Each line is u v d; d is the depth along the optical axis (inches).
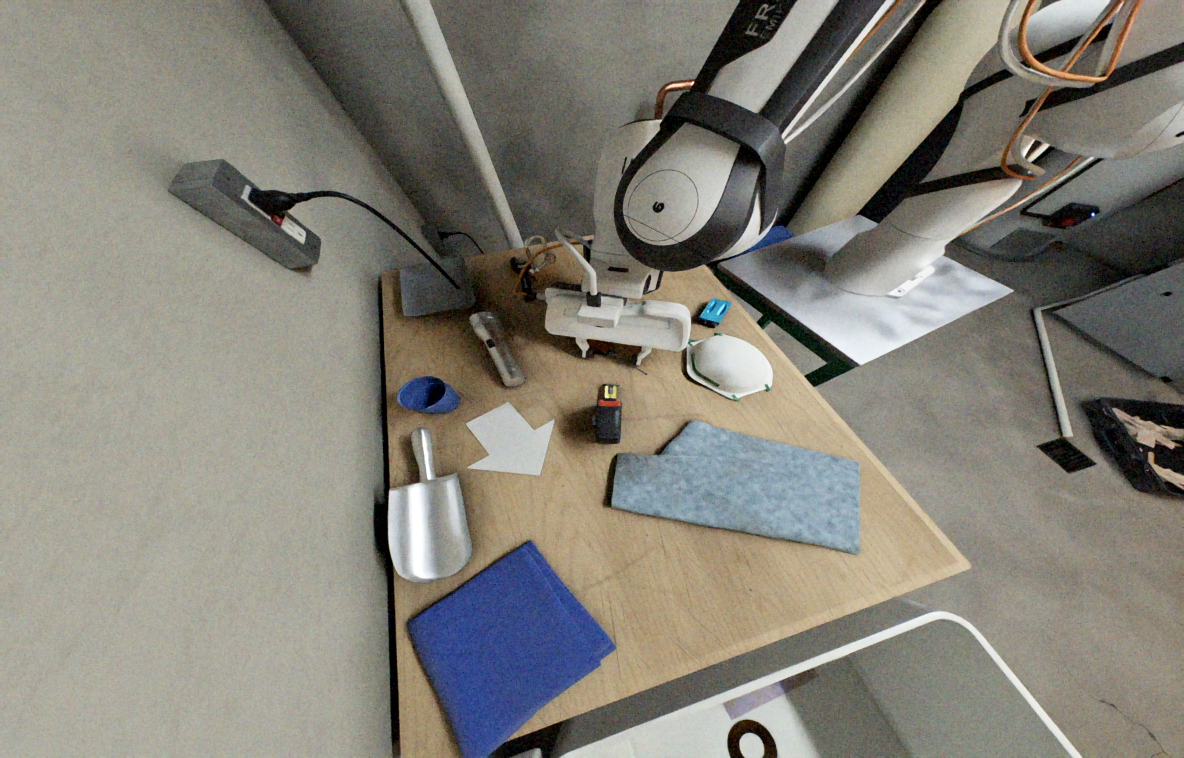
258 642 8.48
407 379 17.87
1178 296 48.96
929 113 37.96
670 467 14.27
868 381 55.45
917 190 17.48
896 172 51.37
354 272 20.71
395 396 17.29
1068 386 54.29
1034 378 55.24
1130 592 38.87
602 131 39.31
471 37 28.68
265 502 10.03
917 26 37.55
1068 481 45.96
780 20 5.39
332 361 15.45
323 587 10.70
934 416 51.72
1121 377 55.07
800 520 13.34
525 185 43.28
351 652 10.73
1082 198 58.40
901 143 41.35
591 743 11.28
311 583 10.38
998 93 13.63
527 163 40.57
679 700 12.18
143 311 8.97
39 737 5.27
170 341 9.31
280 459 11.04
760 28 5.56
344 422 14.60
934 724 16.49
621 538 13.41
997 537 42.27
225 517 8.88
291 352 13.32
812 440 15.58
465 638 11.41
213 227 12.16
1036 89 12.65
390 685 11.60
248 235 13.11
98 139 9.61
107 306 8.27
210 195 11.44
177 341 9.48
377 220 27.88
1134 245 66.39
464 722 9.99
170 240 10.45
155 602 7.05
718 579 12.58
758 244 56.41
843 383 55.31
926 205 17.32
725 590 12.38
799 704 20.24
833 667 21.16
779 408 16.54
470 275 22.49
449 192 41.43
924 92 36.25
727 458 14.73
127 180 9.93
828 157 52.67
